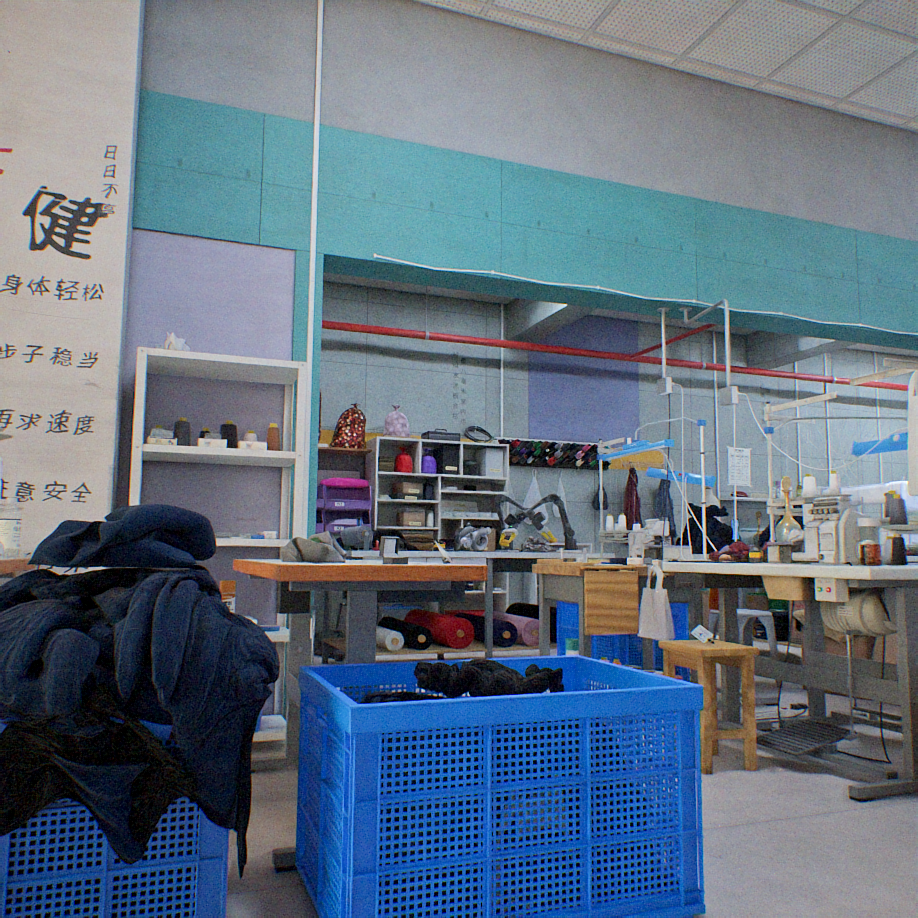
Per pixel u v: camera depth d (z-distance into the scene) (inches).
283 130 150.08
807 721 127.11
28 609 62.38
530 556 209.79
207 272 142.92
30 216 122.67
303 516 143.92
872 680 116.57
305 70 153.17
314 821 72.64
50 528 119.32
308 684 75.86
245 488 141.41
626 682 81.29
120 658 59.17
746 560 140.31
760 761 122.71
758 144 191.64
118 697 59.27
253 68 149.59
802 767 119.45
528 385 320.66
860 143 203.78
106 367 124.35
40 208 123.35
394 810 61.13
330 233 151.27
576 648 151.62
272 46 151.33
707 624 255.74
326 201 151.63
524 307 304.58
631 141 178.53
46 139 124.67
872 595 119.31
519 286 167.93
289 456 130.11
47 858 59.27
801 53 178.98
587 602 139.48
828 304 193.89
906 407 393.04
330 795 67.72
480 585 293.57
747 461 355.28
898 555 110.66
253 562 97.98
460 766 63.29
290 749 115.78
